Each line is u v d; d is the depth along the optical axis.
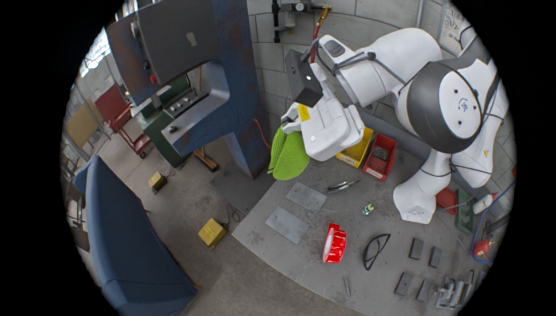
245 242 0.446
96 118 1.764
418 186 0.385
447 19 0.165
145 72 0.362
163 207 1.385
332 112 0.212
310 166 0.618
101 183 0.555
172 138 0.665
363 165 0.611
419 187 0.381
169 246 1.123
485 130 0.141
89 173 0.490
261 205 0.525
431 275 0.293
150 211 1.338
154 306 0.309
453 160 0.249
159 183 1.495
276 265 0.402
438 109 0.087
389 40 0.141
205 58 0.478
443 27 0.208
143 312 0.232
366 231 0.448
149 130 1.185
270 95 1.132
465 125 0.072
